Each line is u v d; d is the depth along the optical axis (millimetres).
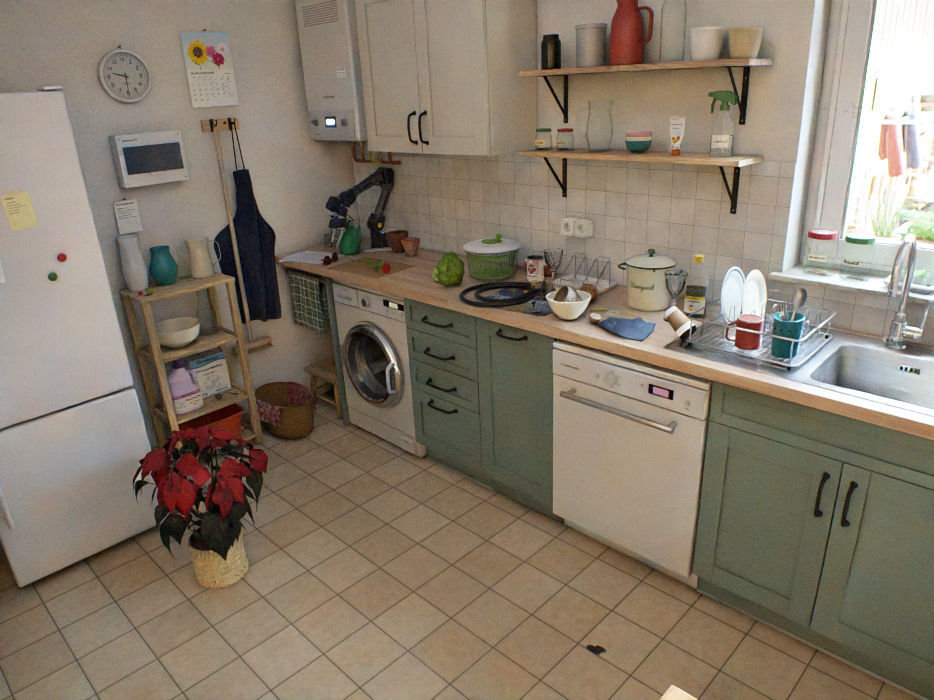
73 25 2724
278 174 3563
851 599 1912
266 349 3760
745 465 2033
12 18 2567
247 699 2028
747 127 2276
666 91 2441
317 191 3760
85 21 2752
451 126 2814
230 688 2069
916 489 1690
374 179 3559
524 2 2658
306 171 3680
